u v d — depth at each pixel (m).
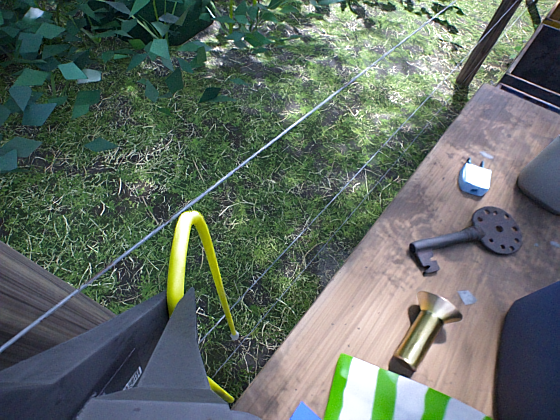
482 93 0.388
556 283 0.190
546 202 0.277
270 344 0.996
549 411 0.152
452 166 0.309
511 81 0.907
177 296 0.111
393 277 0.236
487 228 0.258
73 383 0.072
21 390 0.059
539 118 0.366
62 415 0.069
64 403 0.070
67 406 0.070
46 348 0.206
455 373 0.200
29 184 1.208
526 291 0.237
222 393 0.245
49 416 0.066
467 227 0.268
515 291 0.236
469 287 0.235
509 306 0.229
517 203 0.287
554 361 0.161
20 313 0.178
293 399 0.185
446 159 0.314
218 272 0.232
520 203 0.288
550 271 0.249
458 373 0.200
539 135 0.348
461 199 0.285
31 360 0.074
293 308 1.068
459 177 0.298
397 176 1.459
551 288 0.191
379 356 0.203
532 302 0.198
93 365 0.078
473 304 0.228
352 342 0.207
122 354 0.088
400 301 0.225
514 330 0.201
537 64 1.200
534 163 0.279
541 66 1.196
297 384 0.190
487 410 0.190
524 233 0.268
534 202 0.290
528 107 0.378
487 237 0.254
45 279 0.207
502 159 0.321
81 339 0.083
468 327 0.218
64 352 0.077
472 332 0.216
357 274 0.235
